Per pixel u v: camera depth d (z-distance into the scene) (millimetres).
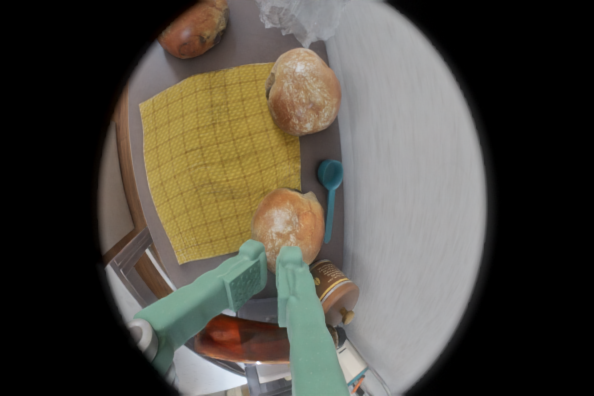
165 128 110
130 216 556
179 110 113
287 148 180
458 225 70
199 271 164
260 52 134
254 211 181
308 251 146
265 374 129
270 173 178
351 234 247
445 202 83
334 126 202
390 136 133
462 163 59
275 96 124
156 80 86
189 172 133
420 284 116
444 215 86
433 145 85
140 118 89
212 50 108
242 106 145
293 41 144
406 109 101
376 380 186
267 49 135
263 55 136
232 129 147
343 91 177
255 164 168
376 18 75
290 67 107
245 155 161
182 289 52
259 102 151
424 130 90
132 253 164
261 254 93
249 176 167
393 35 72
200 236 157
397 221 149
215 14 67
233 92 136
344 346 243
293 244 137
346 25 115
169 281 671
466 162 55
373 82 126
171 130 114
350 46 129
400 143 122
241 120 149
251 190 172
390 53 87
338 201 236
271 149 172
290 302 59
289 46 144
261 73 142
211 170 144
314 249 152
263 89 149
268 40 131
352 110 175
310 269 234
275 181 183
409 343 121
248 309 185
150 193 117
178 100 109
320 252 244
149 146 104
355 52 128
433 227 100
